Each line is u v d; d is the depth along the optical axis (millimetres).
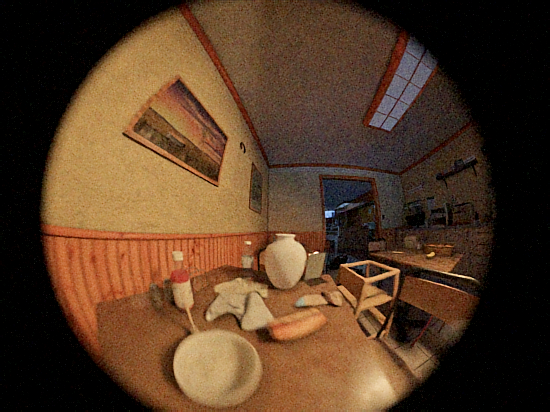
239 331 173
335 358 73
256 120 1170
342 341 109
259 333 173
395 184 1623
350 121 926
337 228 3917
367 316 564
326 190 3770
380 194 1740
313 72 449
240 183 1119
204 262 594
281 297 351
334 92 608
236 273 574
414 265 269
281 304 305
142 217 249
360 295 377
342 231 4361
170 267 353
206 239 635
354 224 6366
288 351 116
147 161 244
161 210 340
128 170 173
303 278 518
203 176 581
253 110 1000
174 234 398
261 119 1155
